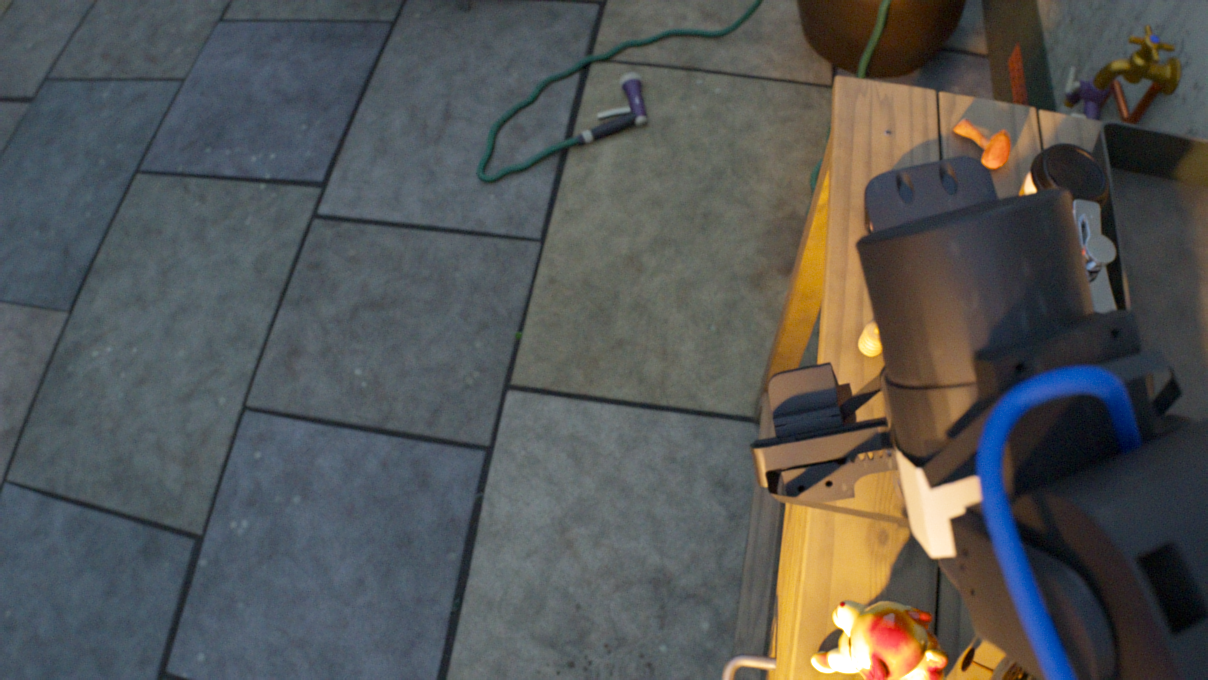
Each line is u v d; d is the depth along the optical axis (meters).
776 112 1.821
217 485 1.516
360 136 1.850
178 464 1.530
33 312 1.701
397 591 1.414
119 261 1.745
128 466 1.533
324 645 1.377
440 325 1.632
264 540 1.460
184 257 1.737
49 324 1.685
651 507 1.461
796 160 1.762
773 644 0.648
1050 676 0.143
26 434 1.571
